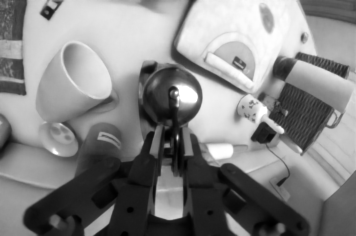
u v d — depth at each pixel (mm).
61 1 76
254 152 509
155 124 115
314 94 183
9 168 94
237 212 52
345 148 518
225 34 162
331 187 432
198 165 61
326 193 361
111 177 51
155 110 87
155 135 86
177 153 76
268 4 141
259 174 404
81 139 215
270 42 196
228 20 150
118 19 131
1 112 96
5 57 63
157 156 70
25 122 139
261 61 216
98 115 204
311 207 266
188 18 139
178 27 165
